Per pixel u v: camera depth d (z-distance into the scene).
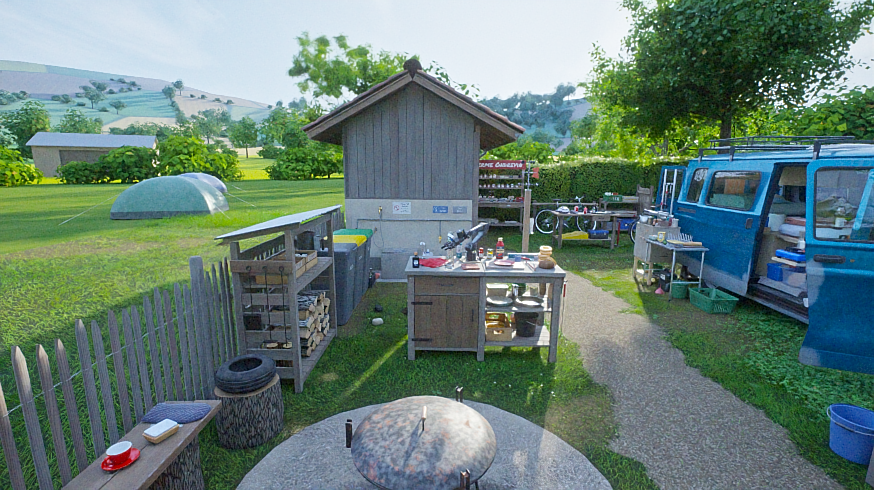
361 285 5.242
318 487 2.231
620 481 2.295
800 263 3.885
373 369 3.539
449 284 3.565
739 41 8.325
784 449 2.553
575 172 11.362
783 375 3.485
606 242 9.644
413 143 6.434
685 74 9.095
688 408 2.998
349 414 2.889
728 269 5.059
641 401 3.083
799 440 2.636
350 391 3.191
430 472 1.702
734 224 4.959
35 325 4.449
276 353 3.114
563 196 11.303
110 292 5.613
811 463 2.446
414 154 6.467
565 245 9.236
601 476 2.326
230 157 45.030
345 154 6.494
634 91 9.259
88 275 6.461
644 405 3.032
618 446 2.583
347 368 3.553
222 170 43.184
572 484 2.265
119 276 6.417
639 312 4.950
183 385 3.176
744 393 3.203
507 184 10.935
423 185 6.582
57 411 1.729
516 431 2.716
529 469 2.376
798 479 2.317
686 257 6.070
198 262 2.771
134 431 2.027
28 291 5.630
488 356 3.762
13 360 1.557
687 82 9.282
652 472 2.365
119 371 2.059
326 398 3.092
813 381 3.262
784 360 3.684
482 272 3.505
